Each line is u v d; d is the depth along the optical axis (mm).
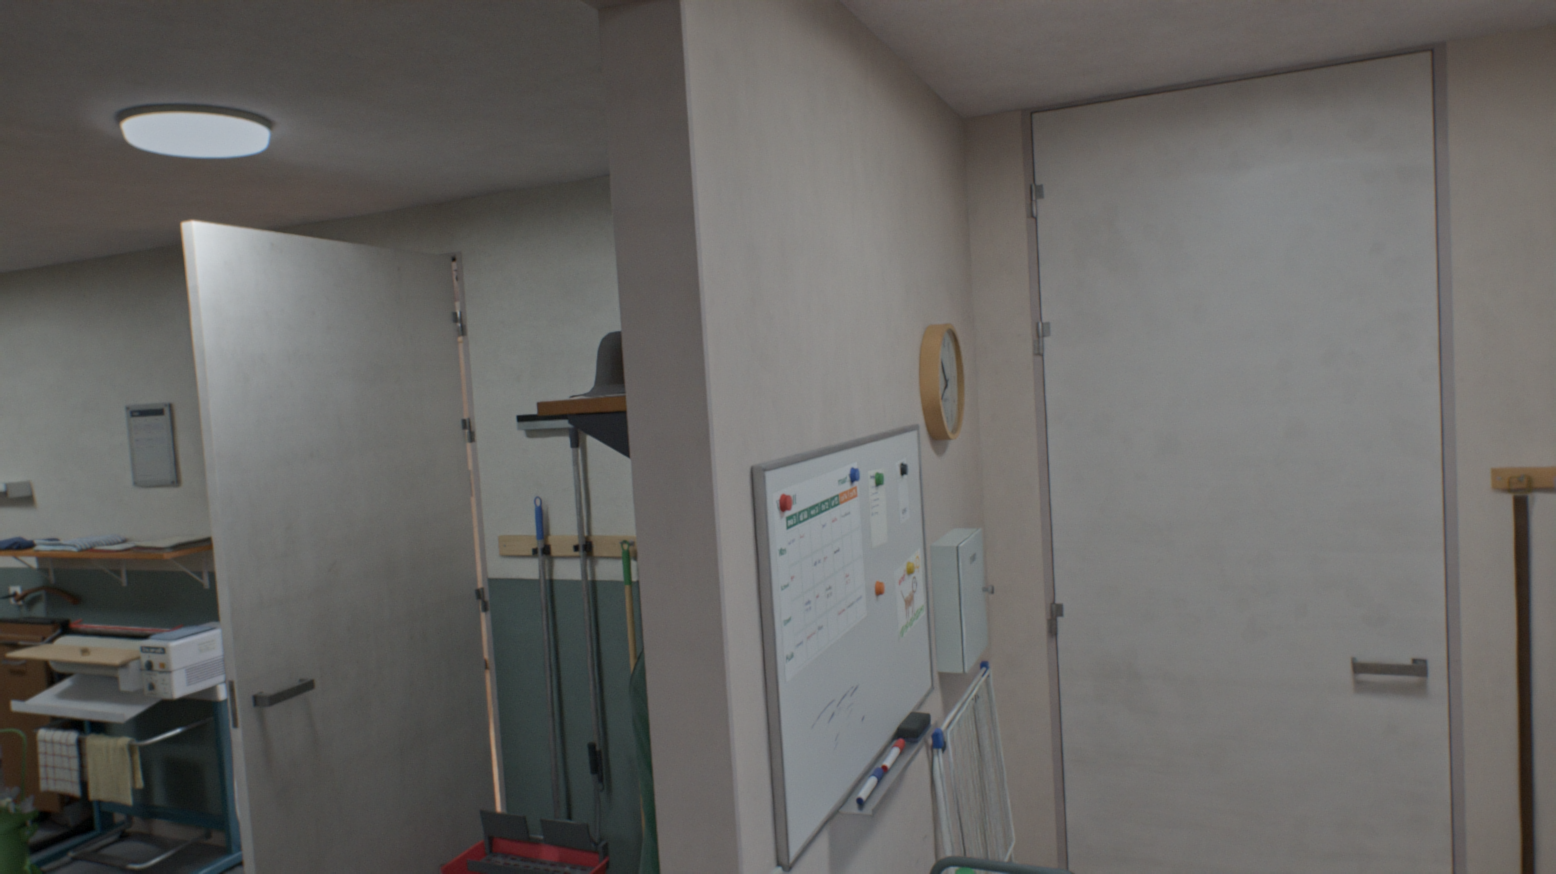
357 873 3101
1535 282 2413
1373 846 2641
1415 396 2526
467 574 3640
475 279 3610
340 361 3117
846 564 1794
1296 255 2603
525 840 3418
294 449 2940
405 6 1811
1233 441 2695
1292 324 2619
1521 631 2449
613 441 1565
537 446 3563
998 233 2890
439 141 2777
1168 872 2846
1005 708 2989
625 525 3448
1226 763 2764
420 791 3372
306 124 2526
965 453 2772
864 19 2031
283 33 1904
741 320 1458
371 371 3238
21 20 1763
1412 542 2553
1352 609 2617
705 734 1386
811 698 1618
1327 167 2561
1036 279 2858
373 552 3215
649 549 1398
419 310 3459
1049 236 2836
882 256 2116
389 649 3264
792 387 1629
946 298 2632
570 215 3436
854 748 1799
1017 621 2955
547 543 3559
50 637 4461
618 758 3533
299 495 2950
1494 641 2502
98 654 3982
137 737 4521
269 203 3464
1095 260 2794
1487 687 2515
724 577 1377
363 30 1915
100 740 3954
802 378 1671
